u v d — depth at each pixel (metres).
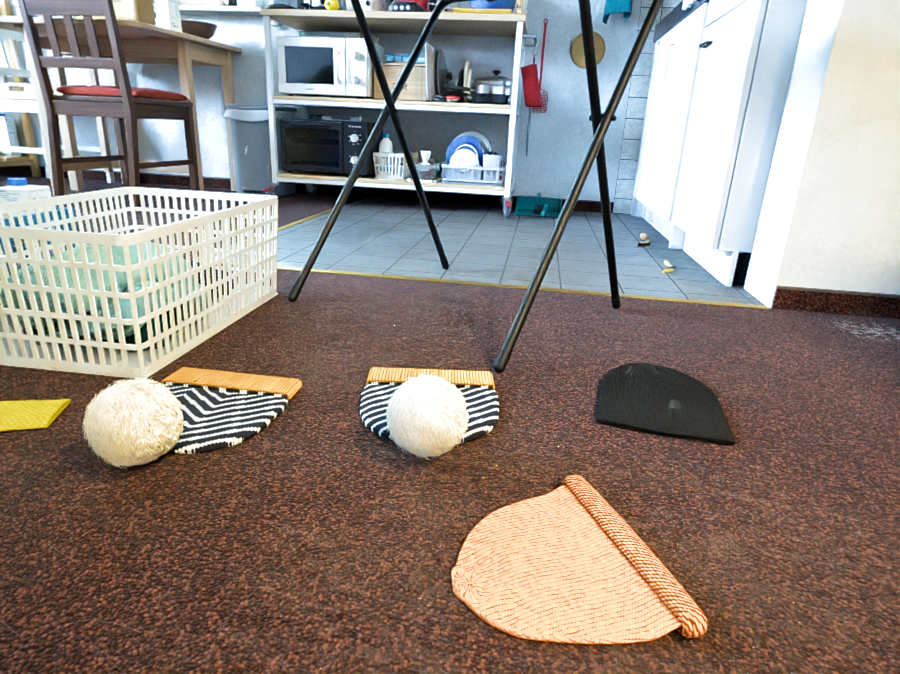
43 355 0.981
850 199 1.376
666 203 2.229
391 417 0.700
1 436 0.743
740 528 0.634
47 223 1.141
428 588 0.531
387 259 1.816
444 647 0.472
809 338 1.266
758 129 1.536
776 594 0.544
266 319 1.222
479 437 0.790
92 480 0.663
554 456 0.758
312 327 1.187
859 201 1.374
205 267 1.055
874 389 1.015
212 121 3.301
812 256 1.430
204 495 0.646
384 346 1.104
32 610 0.488
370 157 2.892
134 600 0.503
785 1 1.435
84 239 0.839
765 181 1.575
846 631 0.506
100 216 1.282
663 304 1.470
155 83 3.278
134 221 1.386
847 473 0.751
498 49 2.961
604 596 0.522
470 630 0.489
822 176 1.369
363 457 0.735
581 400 0.920
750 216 1.609
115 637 0.467
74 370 0.932
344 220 2.497
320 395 0.895
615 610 0.508
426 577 0.544
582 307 1.412
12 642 0.458
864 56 1.278
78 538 0.573
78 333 0.948
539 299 1.462
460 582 0.529
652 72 2.800
